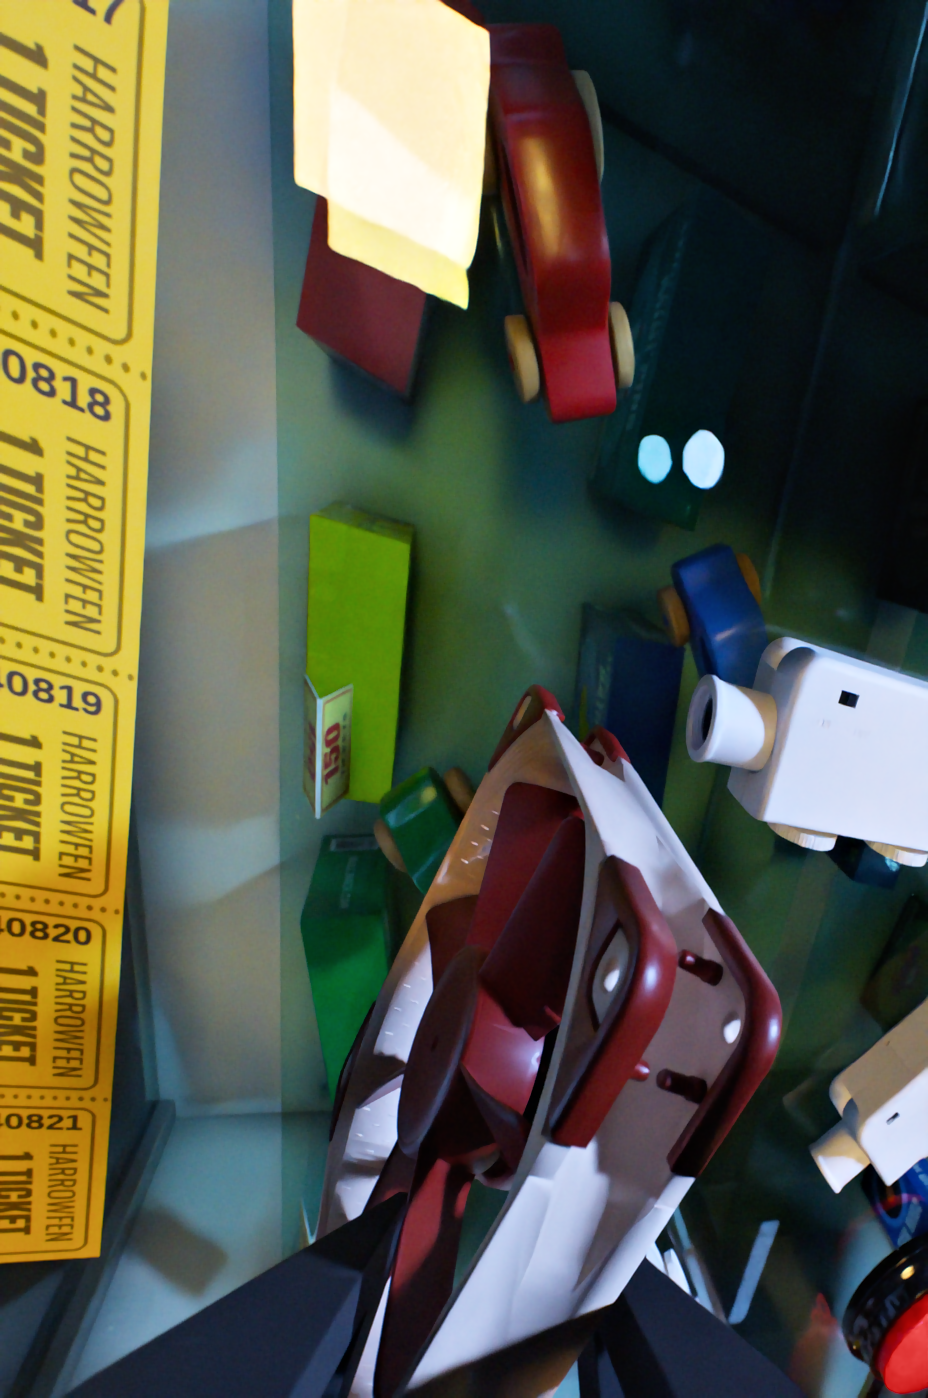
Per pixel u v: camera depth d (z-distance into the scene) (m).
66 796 0.149
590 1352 0.112
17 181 0.113
